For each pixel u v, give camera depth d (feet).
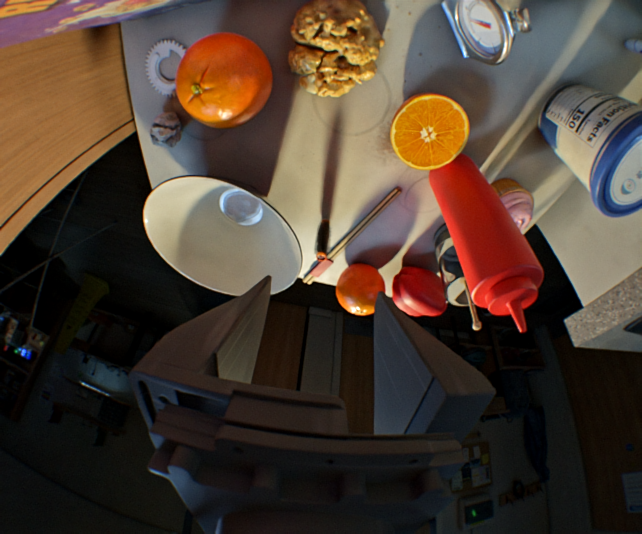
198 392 0.170
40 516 2.628
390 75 0.573
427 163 0.681
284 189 0.932
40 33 0.186
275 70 0.587
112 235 4.935
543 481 4.161
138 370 0.166
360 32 0.453
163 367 0.178
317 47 0.509
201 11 0.438
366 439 0.174
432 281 1.106
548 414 5.365
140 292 7.228
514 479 4.483
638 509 1.761
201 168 0.869
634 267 0.480
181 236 0.923
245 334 0.306
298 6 0.443
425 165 0.686
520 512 3.863
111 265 6.068
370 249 1.160
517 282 0.421
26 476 3.779
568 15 0.307
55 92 0.411
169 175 0.896
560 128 0.469
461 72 0.527
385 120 0.684
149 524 5.163
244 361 0.315
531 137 0.622
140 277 6.403
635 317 0.474
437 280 1.124
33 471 4.322
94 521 3.844
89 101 0.556
